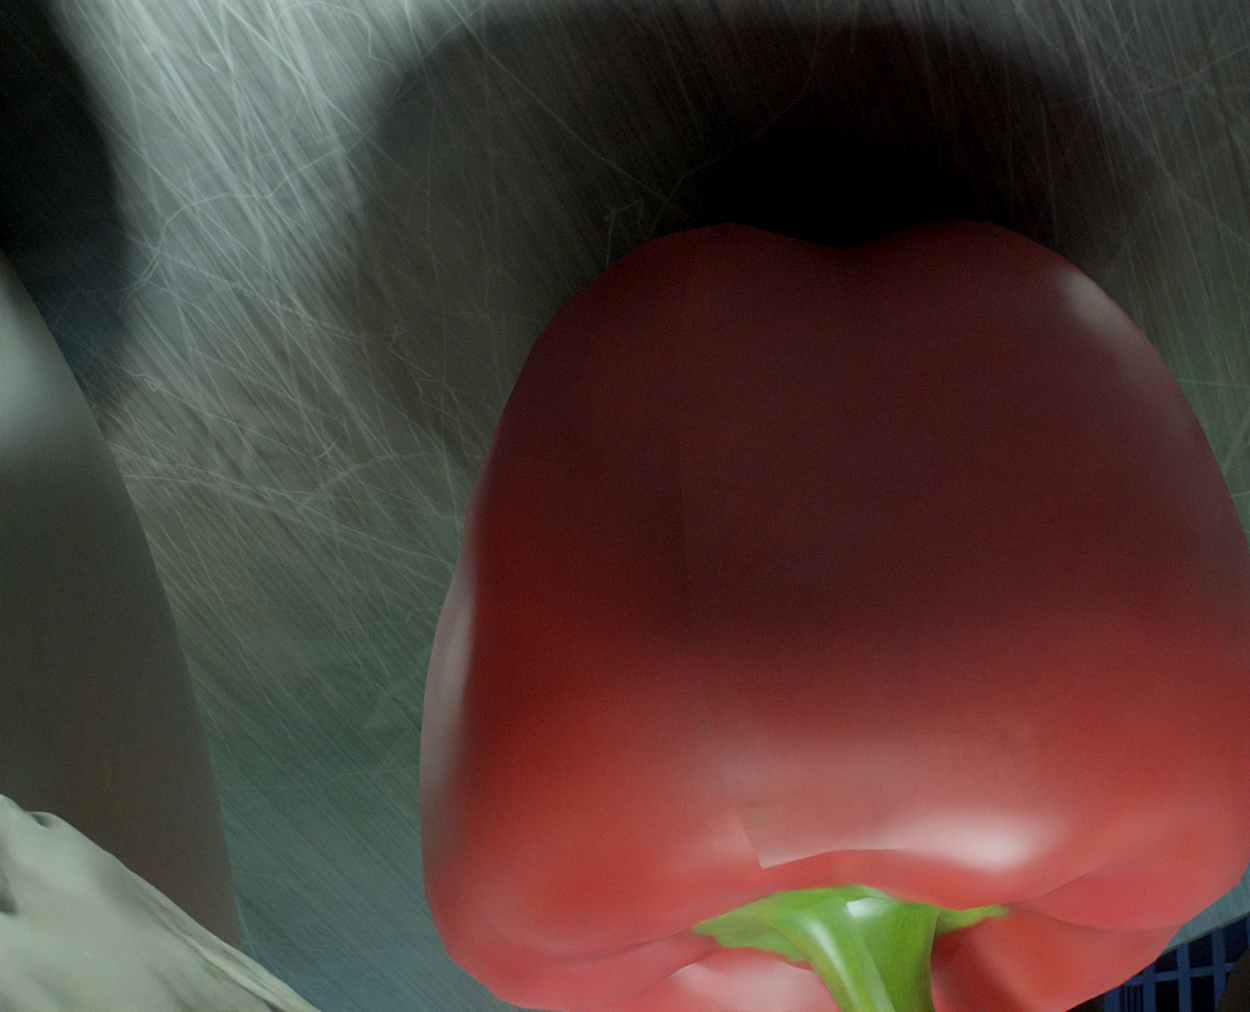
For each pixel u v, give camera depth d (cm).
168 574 26.1
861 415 16.9
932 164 19.6
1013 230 20.2
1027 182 19.7
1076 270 18.7
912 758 15.7
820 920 18.0
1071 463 16.6
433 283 21.6
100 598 16.1
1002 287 17.7
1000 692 15.7
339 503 24.6
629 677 16.1
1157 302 20.7
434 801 18.5
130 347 22.8
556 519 16.9
